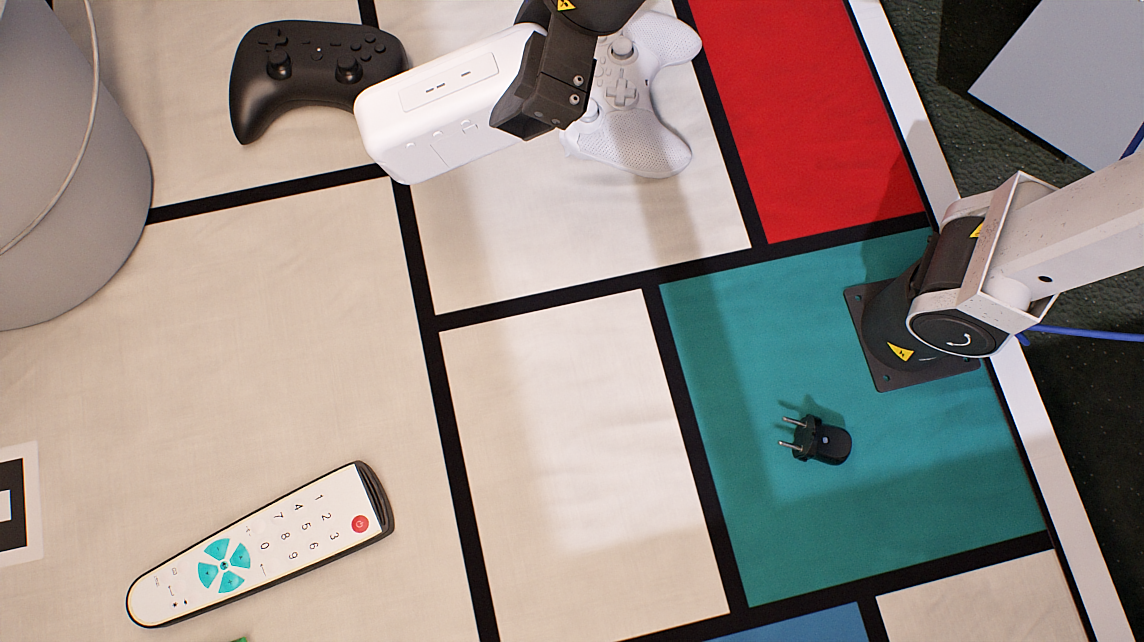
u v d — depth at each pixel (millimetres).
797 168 719
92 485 626
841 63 751
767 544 625
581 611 608
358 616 604
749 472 641
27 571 606
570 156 717
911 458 647
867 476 642
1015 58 1359
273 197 699
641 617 608
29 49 494
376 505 606
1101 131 1364
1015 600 617
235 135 692
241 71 683
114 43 740
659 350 668
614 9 417
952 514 635
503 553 619
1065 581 622
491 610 607
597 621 607
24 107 496
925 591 618
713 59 749
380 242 690
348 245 688
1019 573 623
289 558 593
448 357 662
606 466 640
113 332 662
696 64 747
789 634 607
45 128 520
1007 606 616
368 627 601
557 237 695
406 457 638
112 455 633
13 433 636
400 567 614
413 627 602
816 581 618
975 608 615
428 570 614
